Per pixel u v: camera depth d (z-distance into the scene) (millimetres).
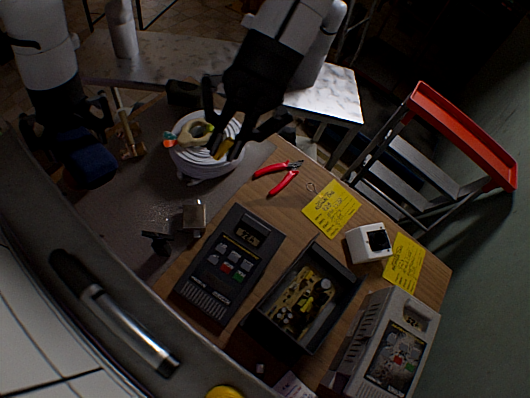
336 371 419
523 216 533
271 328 416
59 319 158
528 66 889
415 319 413
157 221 529
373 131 1512
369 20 1341
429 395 454
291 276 487
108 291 192
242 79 312
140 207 535
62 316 166
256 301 496
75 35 301
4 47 1551
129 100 1656
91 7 2139
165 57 897
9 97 1507
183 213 514
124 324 168
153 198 549
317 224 589
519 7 2123
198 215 517
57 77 260
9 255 161
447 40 3254
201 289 468
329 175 655
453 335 524
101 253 204
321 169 659
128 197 539
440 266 599
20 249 183
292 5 245
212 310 458
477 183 775
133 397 148
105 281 195
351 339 458
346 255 570
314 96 927
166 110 658
